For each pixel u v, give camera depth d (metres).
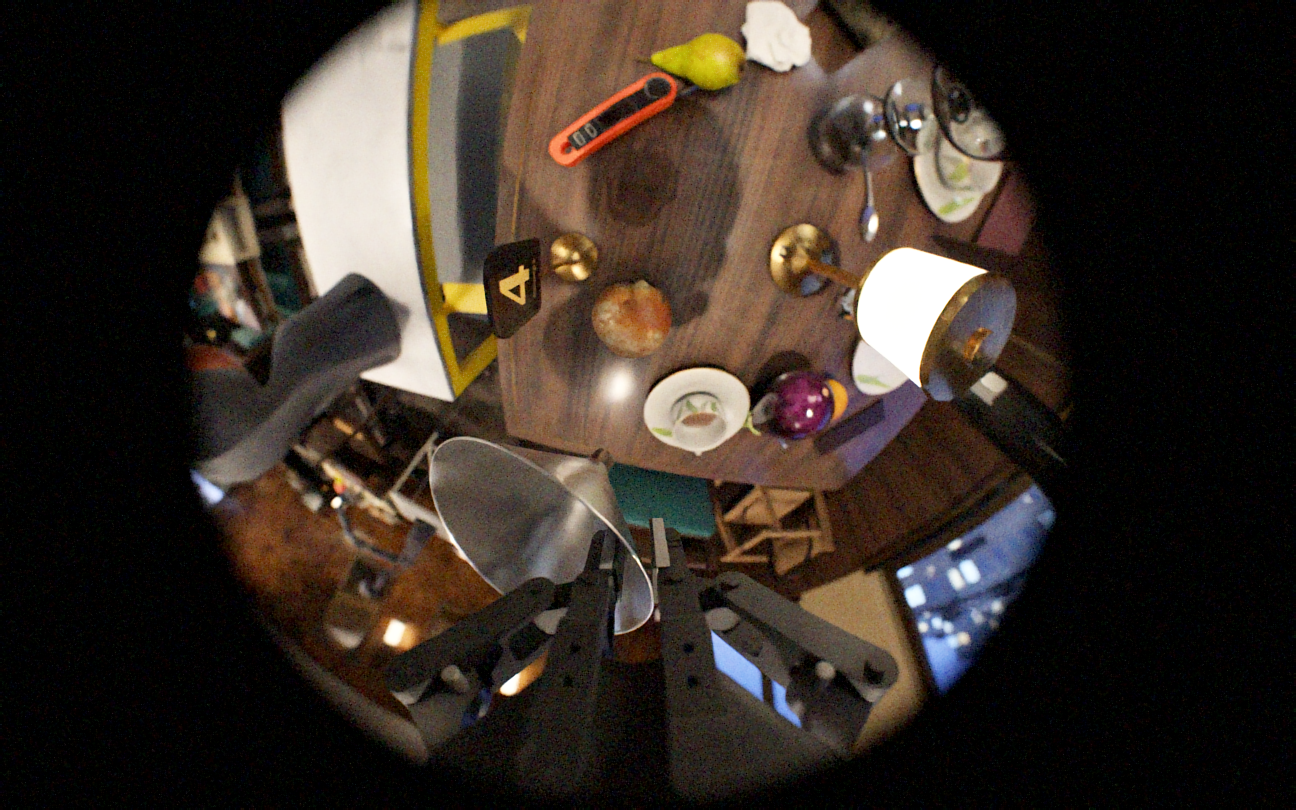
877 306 0.115
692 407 0.354
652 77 0.154
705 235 0.266
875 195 0.192
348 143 0.188
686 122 0.192
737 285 0.296
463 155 0.504
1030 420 0.052
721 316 0.323
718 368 0.370
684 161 0.219
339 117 0.155
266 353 1.260
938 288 0.072
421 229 0.317
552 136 0.209
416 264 0.331
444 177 0.540
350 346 0.315
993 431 0.078
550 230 0.278
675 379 0.369
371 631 0.996
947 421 0.498
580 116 0.195
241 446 0.119
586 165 0.230
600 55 0.149
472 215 0.618
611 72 0.162
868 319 0.127
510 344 0.380
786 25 0.088
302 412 0.227
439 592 1.575
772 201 0.230
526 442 1.726
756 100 0.164
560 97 0.180
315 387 0.252
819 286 0.268
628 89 0.164
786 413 0.277
